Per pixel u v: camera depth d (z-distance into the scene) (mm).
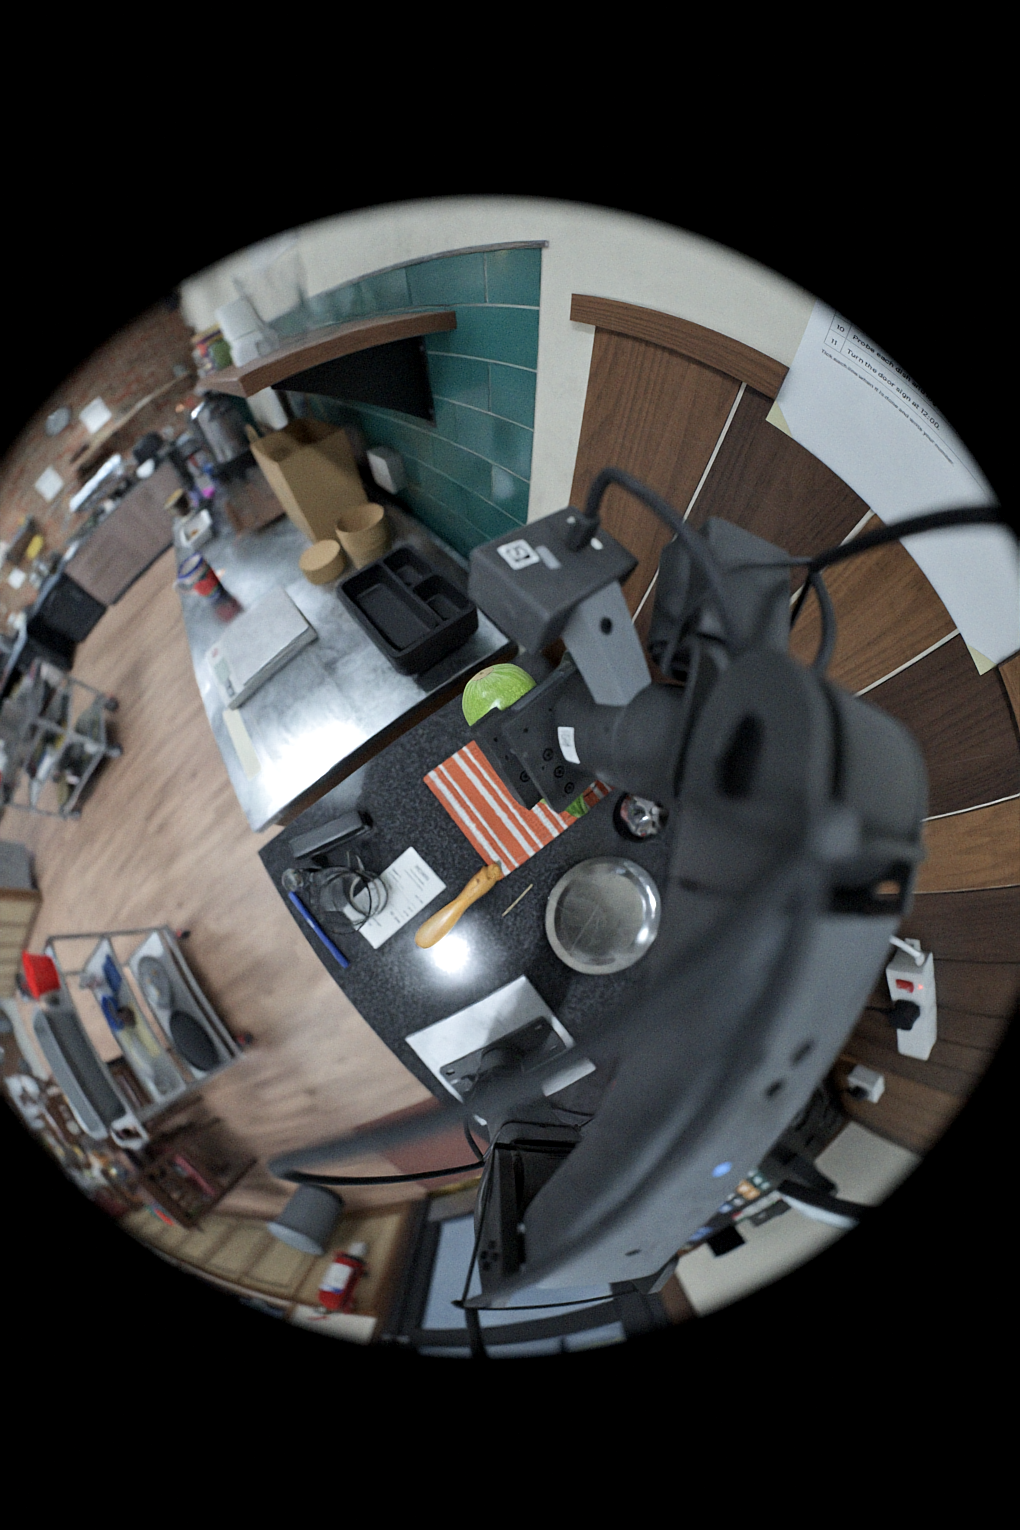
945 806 110
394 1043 451
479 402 263
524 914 495
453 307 138
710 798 80
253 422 650
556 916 485
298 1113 1115
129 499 1299
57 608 1379
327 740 585
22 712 730
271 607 616
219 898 1385
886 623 115
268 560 706
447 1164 1048
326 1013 1266
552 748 215
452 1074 420
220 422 544
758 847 59
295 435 528
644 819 475
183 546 780
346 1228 732
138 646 1799
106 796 1529
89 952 1270
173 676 1693
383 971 480
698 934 69
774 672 61
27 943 1190
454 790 536
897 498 55
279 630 599
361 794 542
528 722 203
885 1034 197
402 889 507
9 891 930
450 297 124
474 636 621
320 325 226
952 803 102
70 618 1596
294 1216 625
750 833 64
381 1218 825
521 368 189
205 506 802
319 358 145
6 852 1047
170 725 1611
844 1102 308
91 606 1754
